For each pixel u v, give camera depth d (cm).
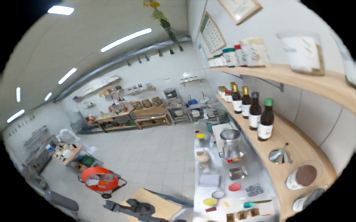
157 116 324.0
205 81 316.2
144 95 353.7
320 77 6.4
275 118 41.8
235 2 19.3
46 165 148.5
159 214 34.9
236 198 42.2
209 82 284.0
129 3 47.6
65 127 415.0
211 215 29.5
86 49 133.7
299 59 8.2
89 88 330.1
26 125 147.2
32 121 195.9
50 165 158.1
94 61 229.3
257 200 31.3
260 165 65.8
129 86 338.7
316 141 16.6
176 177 143.9
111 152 249.9
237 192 48.5
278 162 19.6
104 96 365.0
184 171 155.1
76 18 31.8
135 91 332.7
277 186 12.2
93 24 65.4
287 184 10.0
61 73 169.6
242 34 42.3
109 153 245.9
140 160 204.4
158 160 196.6
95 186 98.9
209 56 153.0
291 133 28.7
